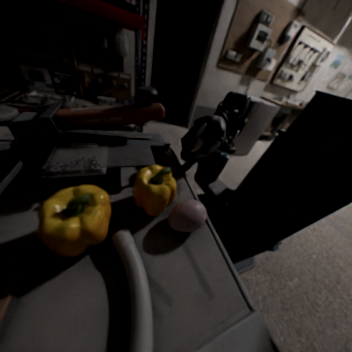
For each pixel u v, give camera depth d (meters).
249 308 0.198
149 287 0.190
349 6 2.124
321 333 0.797
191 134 0.339
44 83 1.440
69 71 1.457
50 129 0.265
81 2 0.886
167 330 0.164
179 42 4.079
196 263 0.226
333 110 0.393
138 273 0.180
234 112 0.391
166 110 3.339
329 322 0.846
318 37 2.249
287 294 0.911
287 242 1.221
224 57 2.045
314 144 0.435
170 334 0.162
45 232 0.144
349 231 1.509
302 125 0.463
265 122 1.969
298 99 3.144
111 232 0.233
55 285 0.172
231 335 0.169
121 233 0.208
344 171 0.376
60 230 0.146
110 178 0.323
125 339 0.152
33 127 0.254
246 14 1.781
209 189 0.589
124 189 0.308
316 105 0.427
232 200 0.554
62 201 0.174
